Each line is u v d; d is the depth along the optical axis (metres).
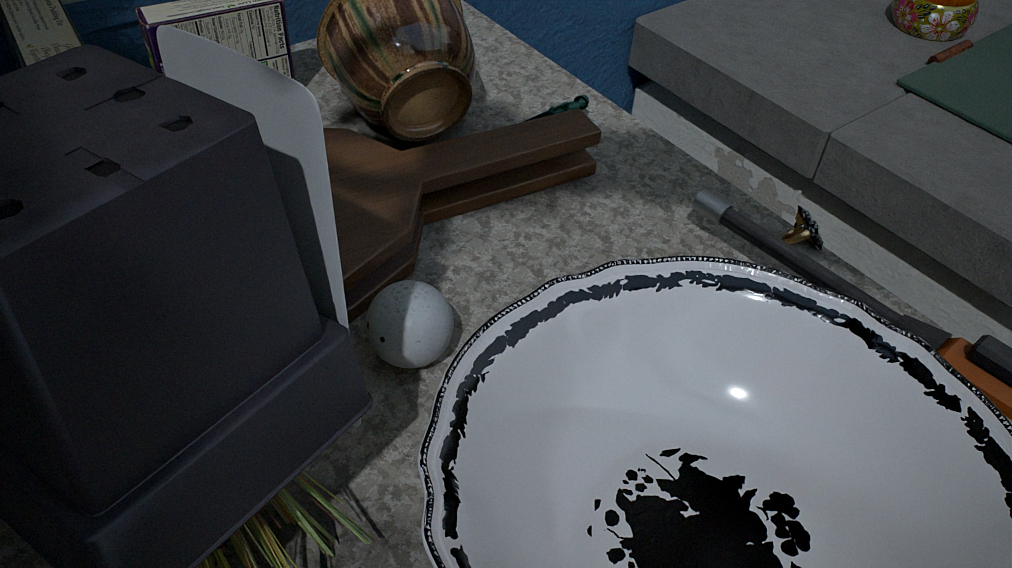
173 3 0.517
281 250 0.248
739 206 0.511
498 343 0.347
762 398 0.376
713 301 0.380
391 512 0.353
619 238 0.485
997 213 0.645
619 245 0.481
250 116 0.225
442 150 0.483
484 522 0.305
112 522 0.225
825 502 0.350
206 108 0.228
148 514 0.233
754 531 0.342
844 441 0.358
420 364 0.393
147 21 0.499
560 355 0.365
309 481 0.362
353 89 0.508
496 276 0.458
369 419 0.387
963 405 0.332
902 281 0.738
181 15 0.507
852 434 0.357
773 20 0.862
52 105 0.230
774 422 0.372
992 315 0.686
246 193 0.230
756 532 0.342
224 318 0.239
